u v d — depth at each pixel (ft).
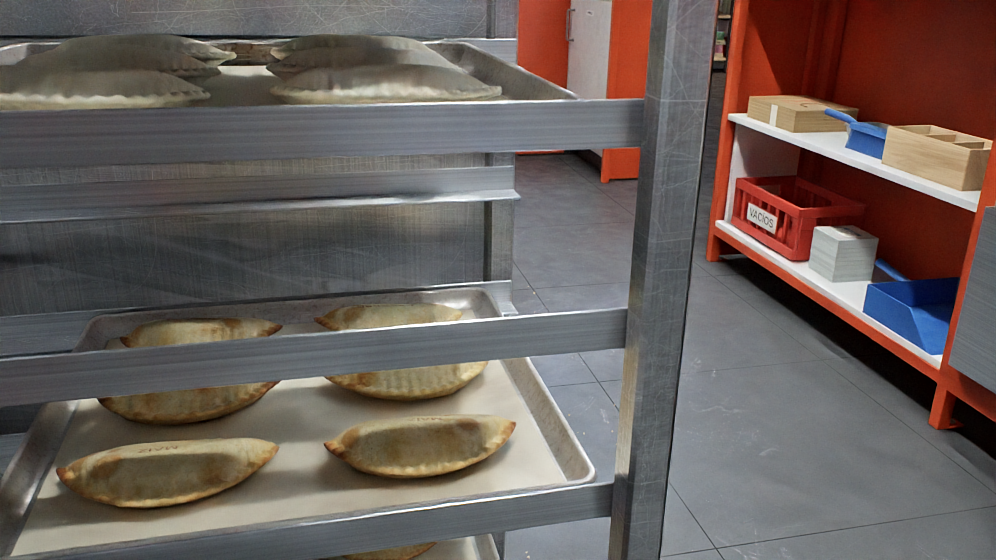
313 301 2.457
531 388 2.039
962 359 5.387
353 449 1.704
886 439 5.645
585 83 12.614
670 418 1.484
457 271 2.905
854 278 7.132
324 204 2.316
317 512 1.599
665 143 1.292
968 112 6.557
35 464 1.712
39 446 1.757
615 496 1.593
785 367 6.636
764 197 7.936
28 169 2.463
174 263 2.663
